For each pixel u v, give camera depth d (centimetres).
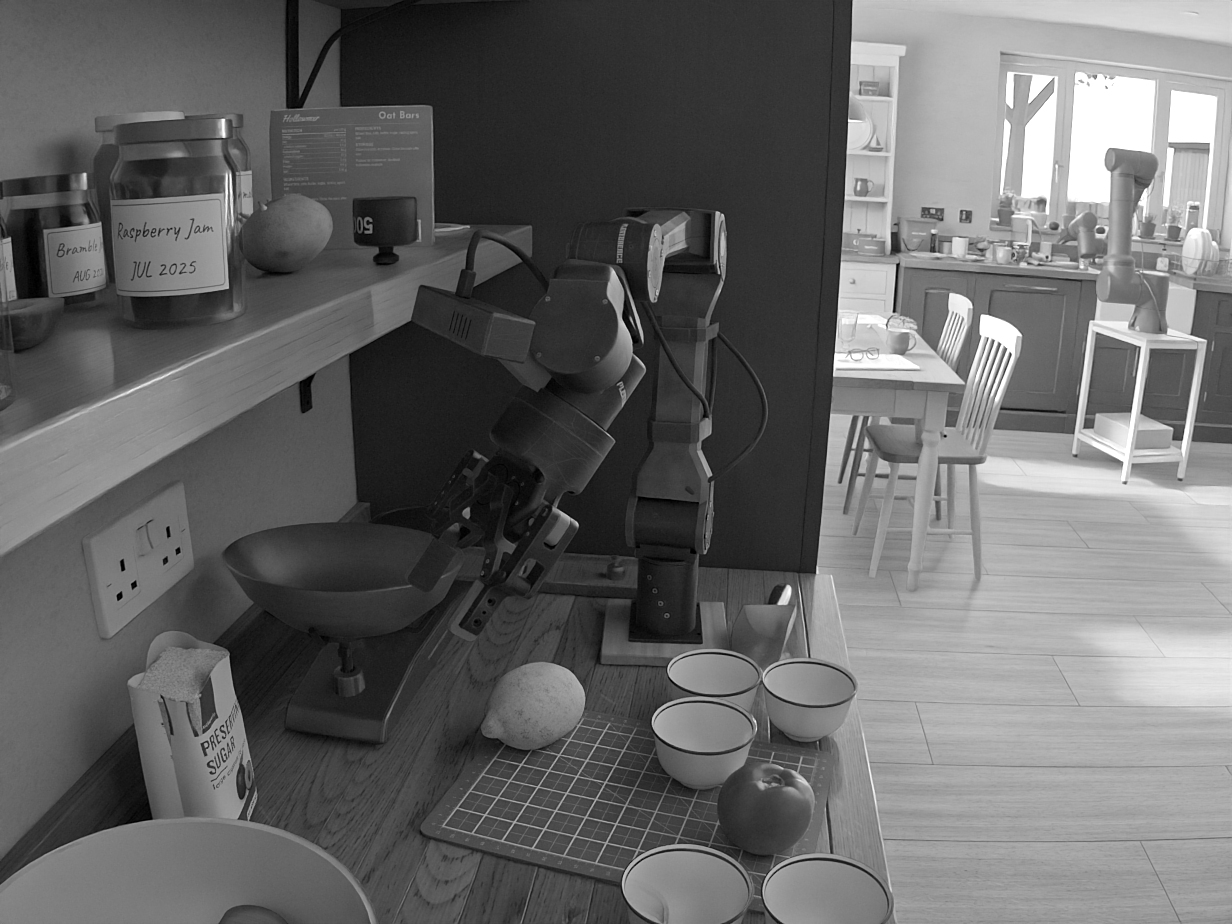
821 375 116.4
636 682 97.9
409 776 81.7
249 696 92.8
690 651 93.2
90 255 55.2
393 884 68.5
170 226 46.9
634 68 108.4
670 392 99.4
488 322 56.6
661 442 100.2
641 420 120.9
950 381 303.4
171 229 46.9
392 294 68.1
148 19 71.9
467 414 123.5
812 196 110.3
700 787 80.0
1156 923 173.9
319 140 84.6
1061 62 536.8
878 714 257.0
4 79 56.1
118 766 71.3
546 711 82.5
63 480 33.0
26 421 31.9
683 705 84.2
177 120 45.8
